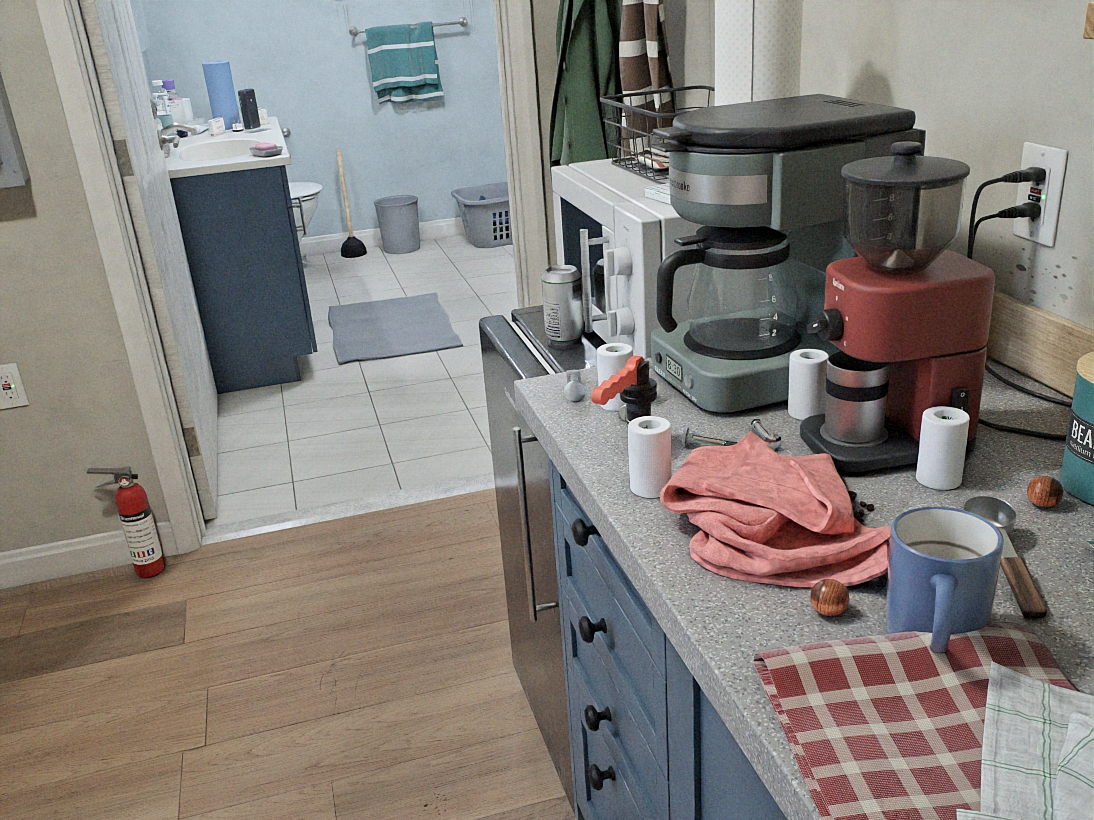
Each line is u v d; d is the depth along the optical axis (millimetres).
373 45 5156
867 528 960
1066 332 1199
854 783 680
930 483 1038
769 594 894
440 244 5594
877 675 764
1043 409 1189
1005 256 1300
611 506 1052
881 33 1471
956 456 1020
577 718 1560
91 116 2322
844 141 1153
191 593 2606
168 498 2715
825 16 1603
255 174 3558
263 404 3705
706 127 1138
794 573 913
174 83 5061
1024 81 1216
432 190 5618
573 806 1783
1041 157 1204
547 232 2738
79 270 2449
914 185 953
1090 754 671
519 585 1923
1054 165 1186
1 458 2570
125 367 2568
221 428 3535
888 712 740
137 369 2562
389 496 2993
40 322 2471
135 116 2786
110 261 2445
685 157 1164
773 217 1149
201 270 3633
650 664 1122
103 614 2547
